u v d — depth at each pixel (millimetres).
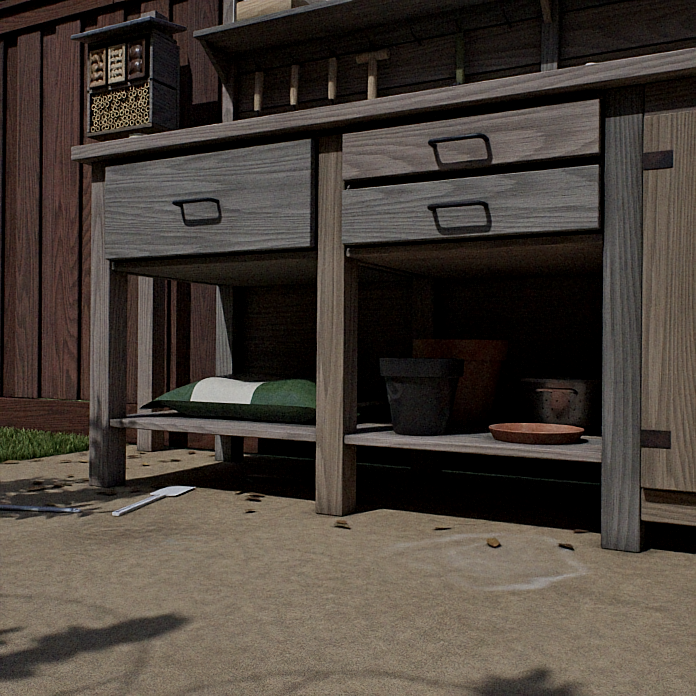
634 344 1420
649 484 1385
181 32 2895
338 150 1710
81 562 1324
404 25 2290
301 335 2447
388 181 1663
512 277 2132
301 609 1095
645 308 1390
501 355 1915
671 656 937
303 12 2243
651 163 1385
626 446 1425
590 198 1434
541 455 1504
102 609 1088
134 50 2579
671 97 1393
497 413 2150
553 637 996
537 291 2100
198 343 2827
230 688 839
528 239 1518
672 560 1369
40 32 3225
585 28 2046
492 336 2158
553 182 1466
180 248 1886
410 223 1603
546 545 1467
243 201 1800
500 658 927
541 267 1885
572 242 1479
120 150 1954
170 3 2909
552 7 2060
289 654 933
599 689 844
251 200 1789
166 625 1027
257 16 2345
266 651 942
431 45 2249
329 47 2327
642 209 1417
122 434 2073
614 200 1438
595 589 1199
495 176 1519
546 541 1498
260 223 1777
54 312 3175
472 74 2198
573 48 2060
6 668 886
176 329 2901
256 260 1818
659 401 1378
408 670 890
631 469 1421
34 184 3234
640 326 1416
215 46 2493
